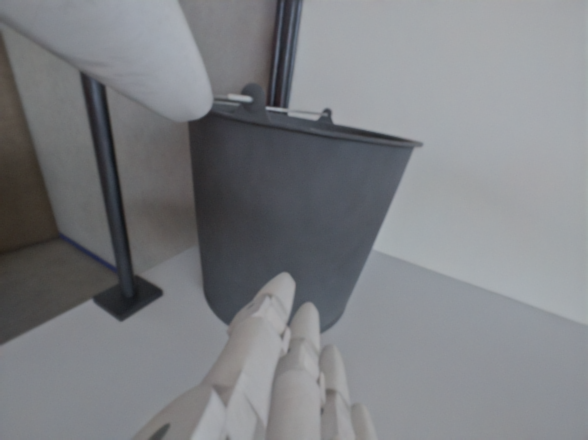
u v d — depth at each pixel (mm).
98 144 240
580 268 424
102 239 1342
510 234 453
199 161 243
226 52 655
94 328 289
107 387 236
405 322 380
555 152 392
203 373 262
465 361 331
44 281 1259
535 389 309
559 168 396
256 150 199
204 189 250
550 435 261
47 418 208
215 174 229
